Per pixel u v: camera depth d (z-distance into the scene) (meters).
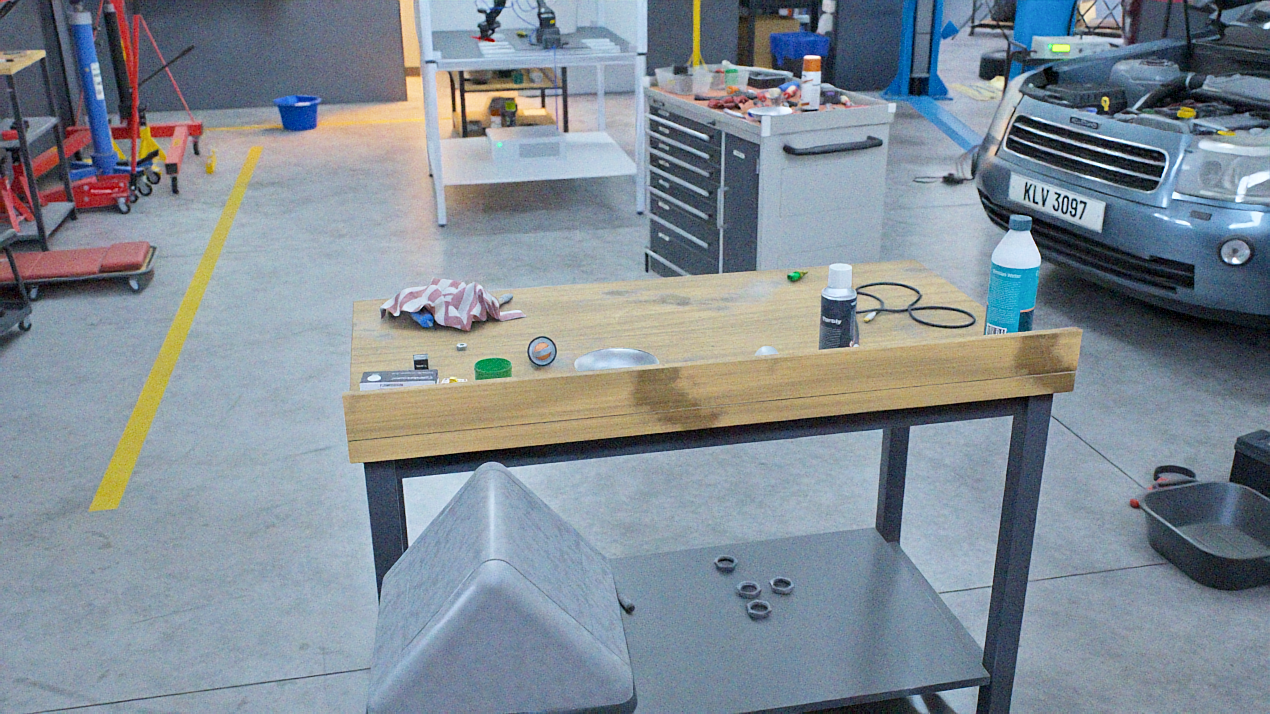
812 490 3.500
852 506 3.409
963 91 9.911
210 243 5.940
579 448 2.034
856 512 3.377
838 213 4.168
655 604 2.661
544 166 6.463
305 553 3.194
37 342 4.678
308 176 7.273
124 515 3.394
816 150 3.930
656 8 9.856
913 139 8.154
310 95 9.539
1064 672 2.692
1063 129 4.506
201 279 5.403
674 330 2.343
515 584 1.562
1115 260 4.316
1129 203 4.138
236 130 8.637
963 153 7.693
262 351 4.570
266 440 3.842
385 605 1.797
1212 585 2.999
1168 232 4.024
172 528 3.323
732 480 3.562
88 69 6.626
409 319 2.414
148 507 3.436
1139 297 4.378
